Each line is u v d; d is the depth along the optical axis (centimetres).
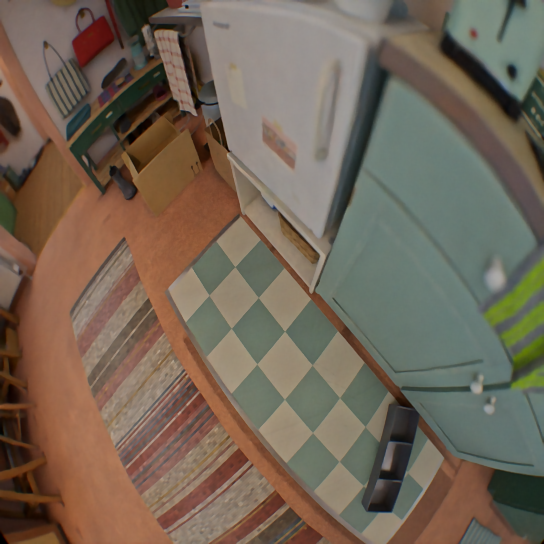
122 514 57.2
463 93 14.7
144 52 112.4
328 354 89.5
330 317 95.2
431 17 30.1
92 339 91.8
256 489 69.4
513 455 22.0
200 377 87.5
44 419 68.6
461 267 26.4
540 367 11.3
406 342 54.4
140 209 120.9
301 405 82.6
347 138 34.5
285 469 72.8
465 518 44.4
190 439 77.1
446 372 41.9
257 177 76.7
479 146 15.5
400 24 26.0
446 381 43.4
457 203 22.3
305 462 73.6
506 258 17.6
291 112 40.3
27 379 76.3
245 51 37.3
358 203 41.3
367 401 81.1
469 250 23.6
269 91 41.0
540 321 13.0
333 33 22.3
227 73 47.2
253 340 92.8
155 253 109.4
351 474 69.8
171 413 81.0
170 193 117.0
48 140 192.3
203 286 102.0
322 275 76.9
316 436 77.5
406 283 42.4
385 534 54.7
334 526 60.7
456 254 26.3
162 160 99.7
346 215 46.8
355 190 39.9
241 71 43.0
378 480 66.7
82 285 104.0
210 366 89.0
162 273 105.2
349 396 82.6
